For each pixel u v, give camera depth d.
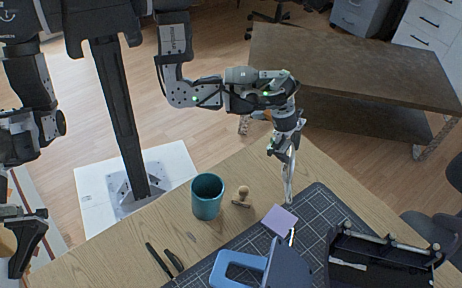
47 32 0.556
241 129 1.923
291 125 0.715
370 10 2.393
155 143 1.913
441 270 0.713
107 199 1.125
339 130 1.790
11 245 1.249
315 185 0.853
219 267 0.695
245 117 1.838
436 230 1.114
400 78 1.655
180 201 0.817
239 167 0.886
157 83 2.248
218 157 1.860
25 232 0.389
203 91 0.659
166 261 0.722
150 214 0.793
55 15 0.530
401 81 1.639
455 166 0.993
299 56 1.731
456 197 1.728
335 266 0.691
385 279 0.672
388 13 2.466
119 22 0.573
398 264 0.693
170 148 1.271
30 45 0.551
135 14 0.593
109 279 0.693
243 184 0.853
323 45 1.812
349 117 1.858
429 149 1.765
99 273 0.700
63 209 1.631
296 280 0.642
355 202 0.826
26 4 0.501
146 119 2.032
